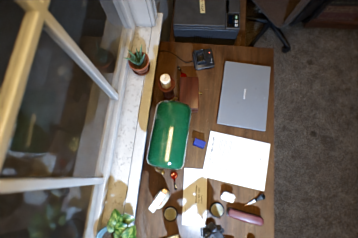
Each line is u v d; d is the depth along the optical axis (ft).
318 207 5.424
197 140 3.388
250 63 3.825
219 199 3.310
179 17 3.934
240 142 3.496
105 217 2.881
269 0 5.195
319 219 5.377
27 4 1.375
